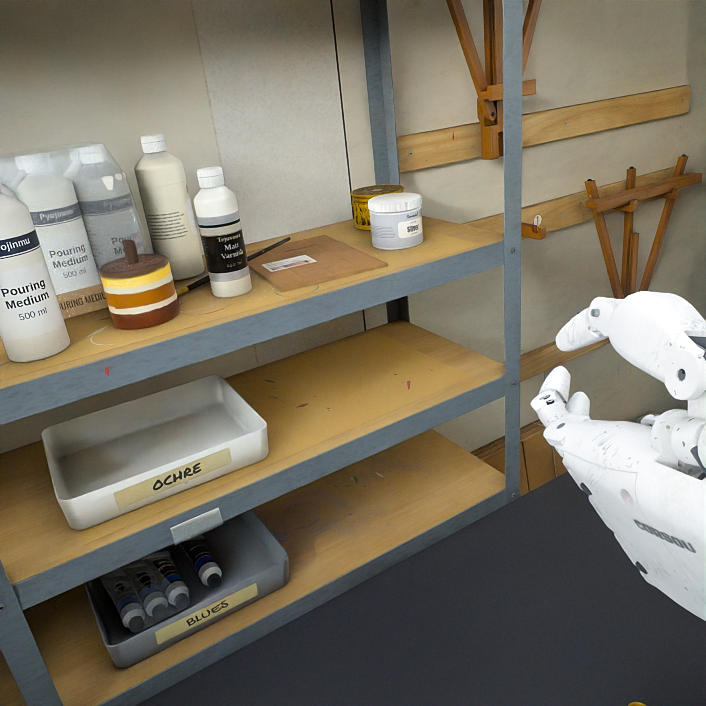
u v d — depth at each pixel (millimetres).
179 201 938
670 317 201
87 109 972
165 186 920
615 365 1927
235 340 805
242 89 1087
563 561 938
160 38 996
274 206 1183
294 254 1033
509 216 988
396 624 864
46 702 817
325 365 1212
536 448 1719
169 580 1016
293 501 1231
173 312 820
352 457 971
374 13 1148
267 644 856
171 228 944
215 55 1047
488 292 1547
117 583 1025
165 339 760
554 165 1534
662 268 1903
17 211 687
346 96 1193
